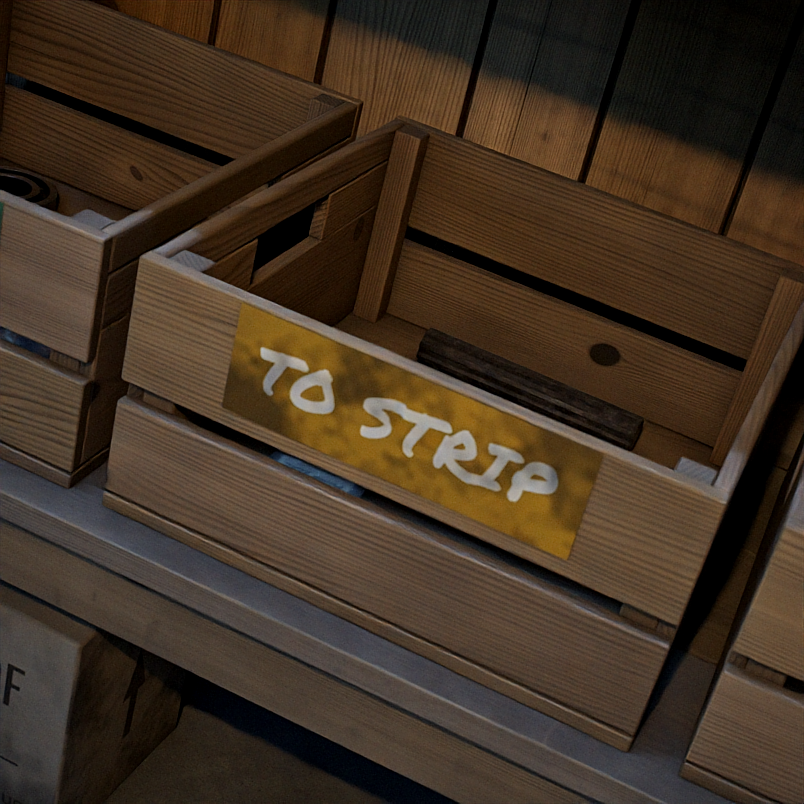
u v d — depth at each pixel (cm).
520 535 88.2
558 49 140.9
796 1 131.1
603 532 85.9
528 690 92.4
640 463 83.6
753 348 118.7
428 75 147.1
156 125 135.1
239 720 135.2
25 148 141.5
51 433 99.8
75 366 98.3
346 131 126.3
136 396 97.3
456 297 130.1
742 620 87.1
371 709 96.6
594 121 142.2
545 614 89.7
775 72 134.1
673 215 142.8
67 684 107.9
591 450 84.2
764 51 133.8
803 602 82.8
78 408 98.1
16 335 111.0
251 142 132.1
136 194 138.8
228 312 90.5
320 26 149.5
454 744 95.0
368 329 130.4
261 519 95.5
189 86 132.3
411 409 87.9
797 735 86.2
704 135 138.7
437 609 92.7
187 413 98.9
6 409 100.4
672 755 92.1
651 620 88.3
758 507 121.8
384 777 133.3
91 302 94.3
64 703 108.8
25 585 104.5
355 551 93.5
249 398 92.2
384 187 126.1
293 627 94.2
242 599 95.4
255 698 100.2
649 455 122.6
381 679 92.9
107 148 138.0
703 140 138.9
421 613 93.3
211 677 101.0
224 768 129.6
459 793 96.4
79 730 112.3
